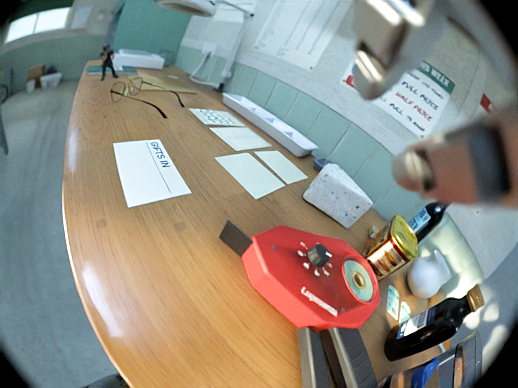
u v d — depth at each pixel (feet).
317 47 1.409
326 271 0.507
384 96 1.165
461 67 0.513
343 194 0.875
